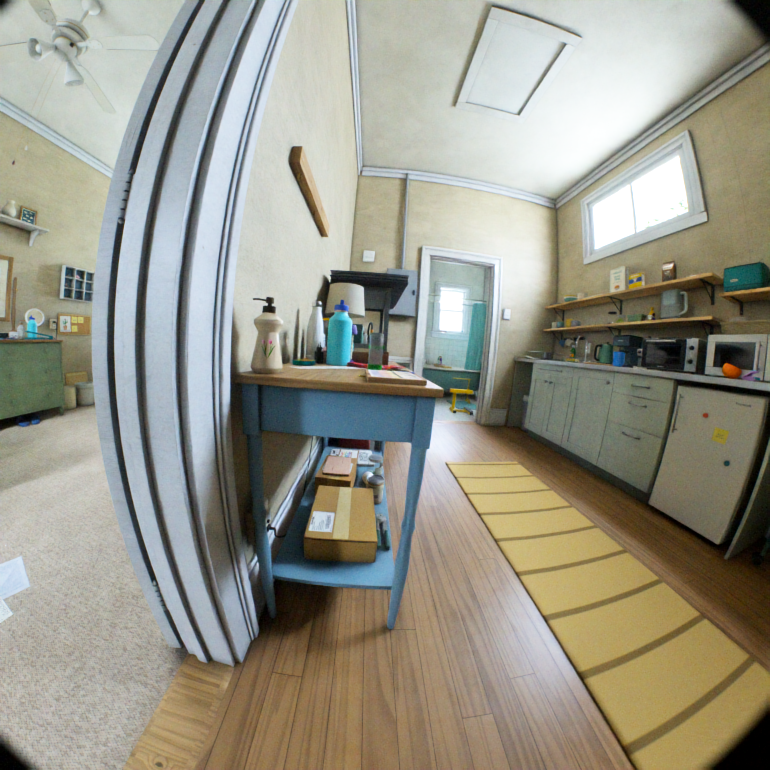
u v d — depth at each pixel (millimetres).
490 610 646
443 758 251
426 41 1055
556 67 1005
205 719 275
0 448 927
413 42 1074
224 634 414
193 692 324
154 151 279
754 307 739
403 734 308
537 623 569
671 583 557
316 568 634
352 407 519
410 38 1045
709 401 802
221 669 400
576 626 520
